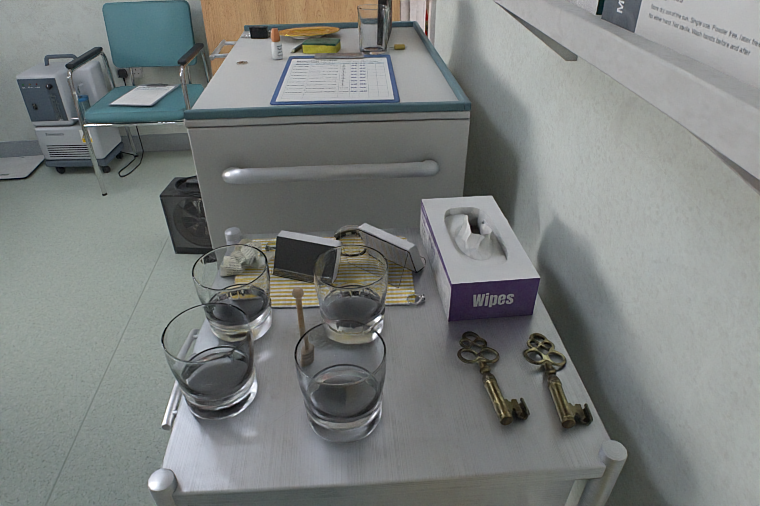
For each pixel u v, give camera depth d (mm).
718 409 454
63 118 2758
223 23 2658
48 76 2635
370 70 1085
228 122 874
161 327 1915
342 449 511
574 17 357
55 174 2986
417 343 631
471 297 644
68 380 1702
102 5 2762
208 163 913
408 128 901
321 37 1361
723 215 440
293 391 571
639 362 585
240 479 484
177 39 2730
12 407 1607
